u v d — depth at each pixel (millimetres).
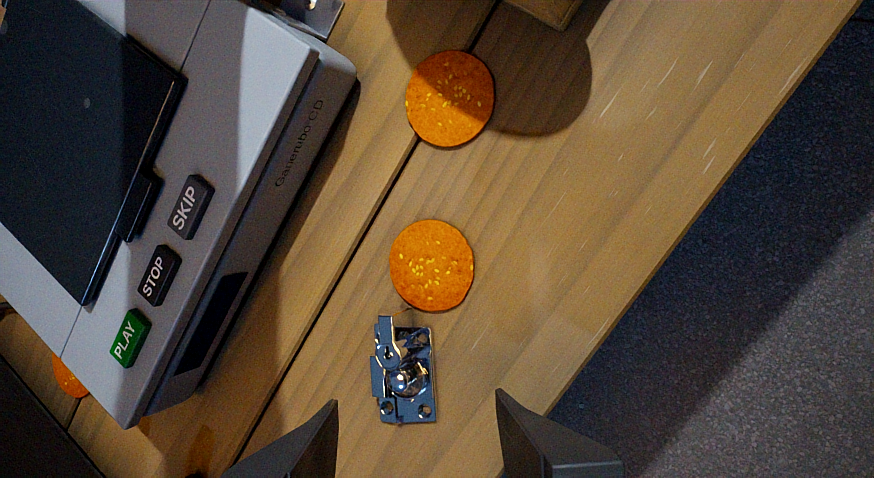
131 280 316
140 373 317
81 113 312
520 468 186
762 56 236
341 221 324
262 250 330
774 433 896
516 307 285
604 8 259
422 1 295
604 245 266
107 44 300
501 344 289
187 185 288
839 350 854
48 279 345
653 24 251
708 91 244
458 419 302
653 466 973
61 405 437
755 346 899
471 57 283
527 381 285
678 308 941
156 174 303
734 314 908
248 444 362
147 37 299
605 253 266
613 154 262
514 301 285
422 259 301
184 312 304
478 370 295
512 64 278
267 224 318
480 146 287
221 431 371
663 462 966
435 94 292
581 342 273
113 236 310
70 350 341
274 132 275
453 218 296
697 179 248
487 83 281
